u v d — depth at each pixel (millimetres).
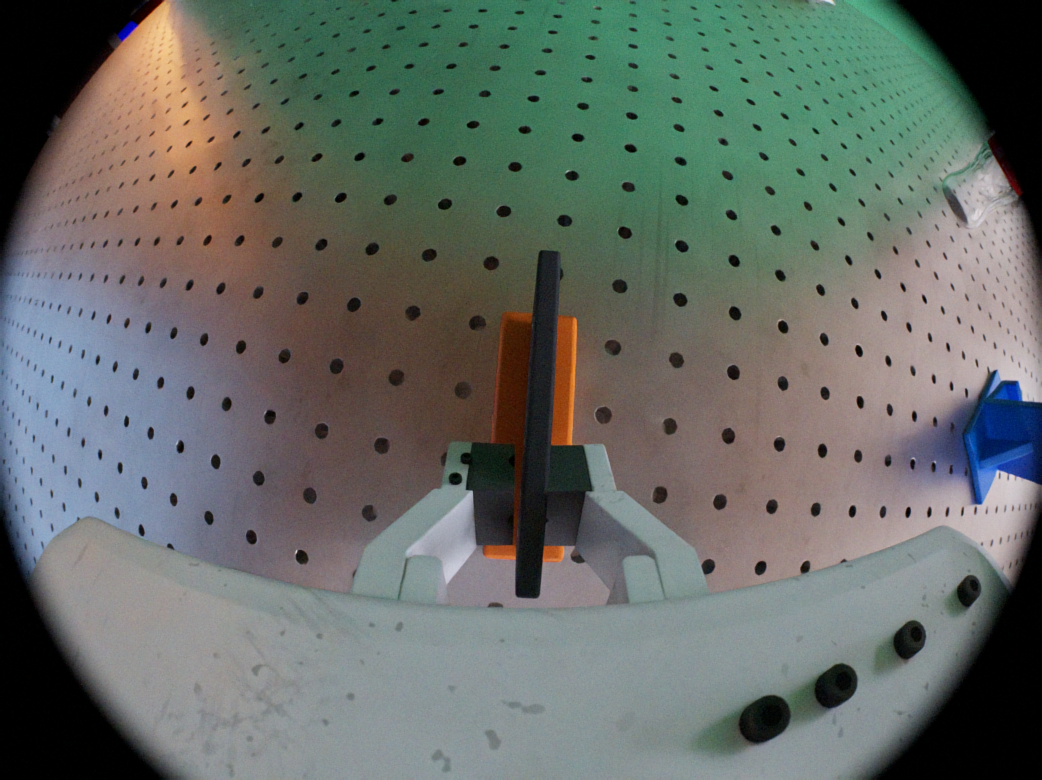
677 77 186
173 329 153
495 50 186
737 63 192
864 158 180
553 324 85
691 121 176
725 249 160
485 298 154
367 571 58
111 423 141
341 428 143
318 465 141
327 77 184
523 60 184
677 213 163
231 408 144
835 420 145
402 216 161
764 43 202
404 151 169
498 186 164
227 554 132
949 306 159
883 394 147
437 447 143
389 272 156
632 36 192
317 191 165
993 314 161
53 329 153
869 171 177
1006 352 155
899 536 133
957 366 151
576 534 85
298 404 145
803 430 144
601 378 148
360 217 161
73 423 140
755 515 138
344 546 135
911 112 206
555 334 85
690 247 159
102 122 202
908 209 173
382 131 172
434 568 60
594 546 79
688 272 157
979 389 149
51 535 124
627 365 149
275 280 156
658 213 162
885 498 137
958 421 144
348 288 154
